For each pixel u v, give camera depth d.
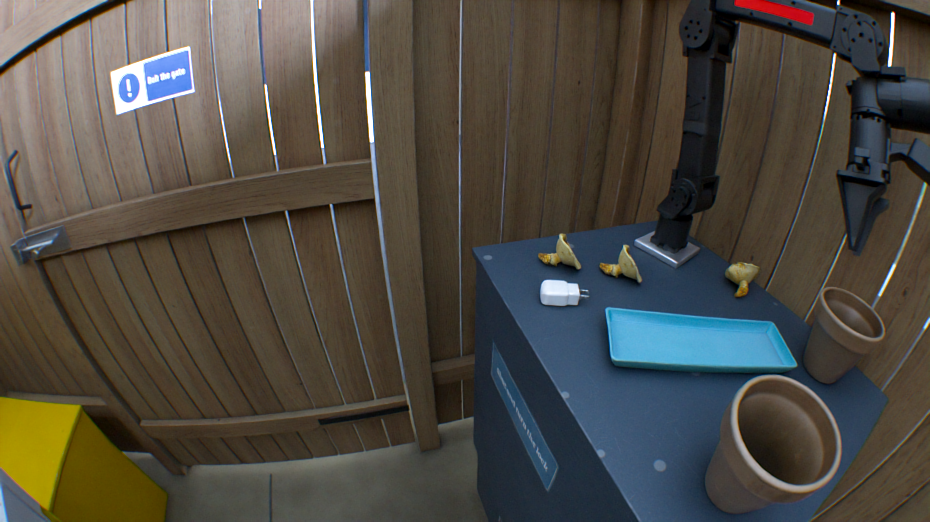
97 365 0.648
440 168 0.819
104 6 0.334
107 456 0.603
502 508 0.696
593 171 0.958
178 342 0.726
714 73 0.431
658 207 0.572
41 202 0.421
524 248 0.608
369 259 0.805
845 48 0.232
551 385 0.370
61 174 0.430
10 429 0.329
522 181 0.904
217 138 0.568
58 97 0.359
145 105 0.475
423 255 0.917
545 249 0.606
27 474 0.272
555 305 0.476
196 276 0.674
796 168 0.465
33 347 0.558
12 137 0.313
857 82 0.238
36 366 0.582
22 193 0.379
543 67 0.774
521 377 0.470
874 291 0.338
